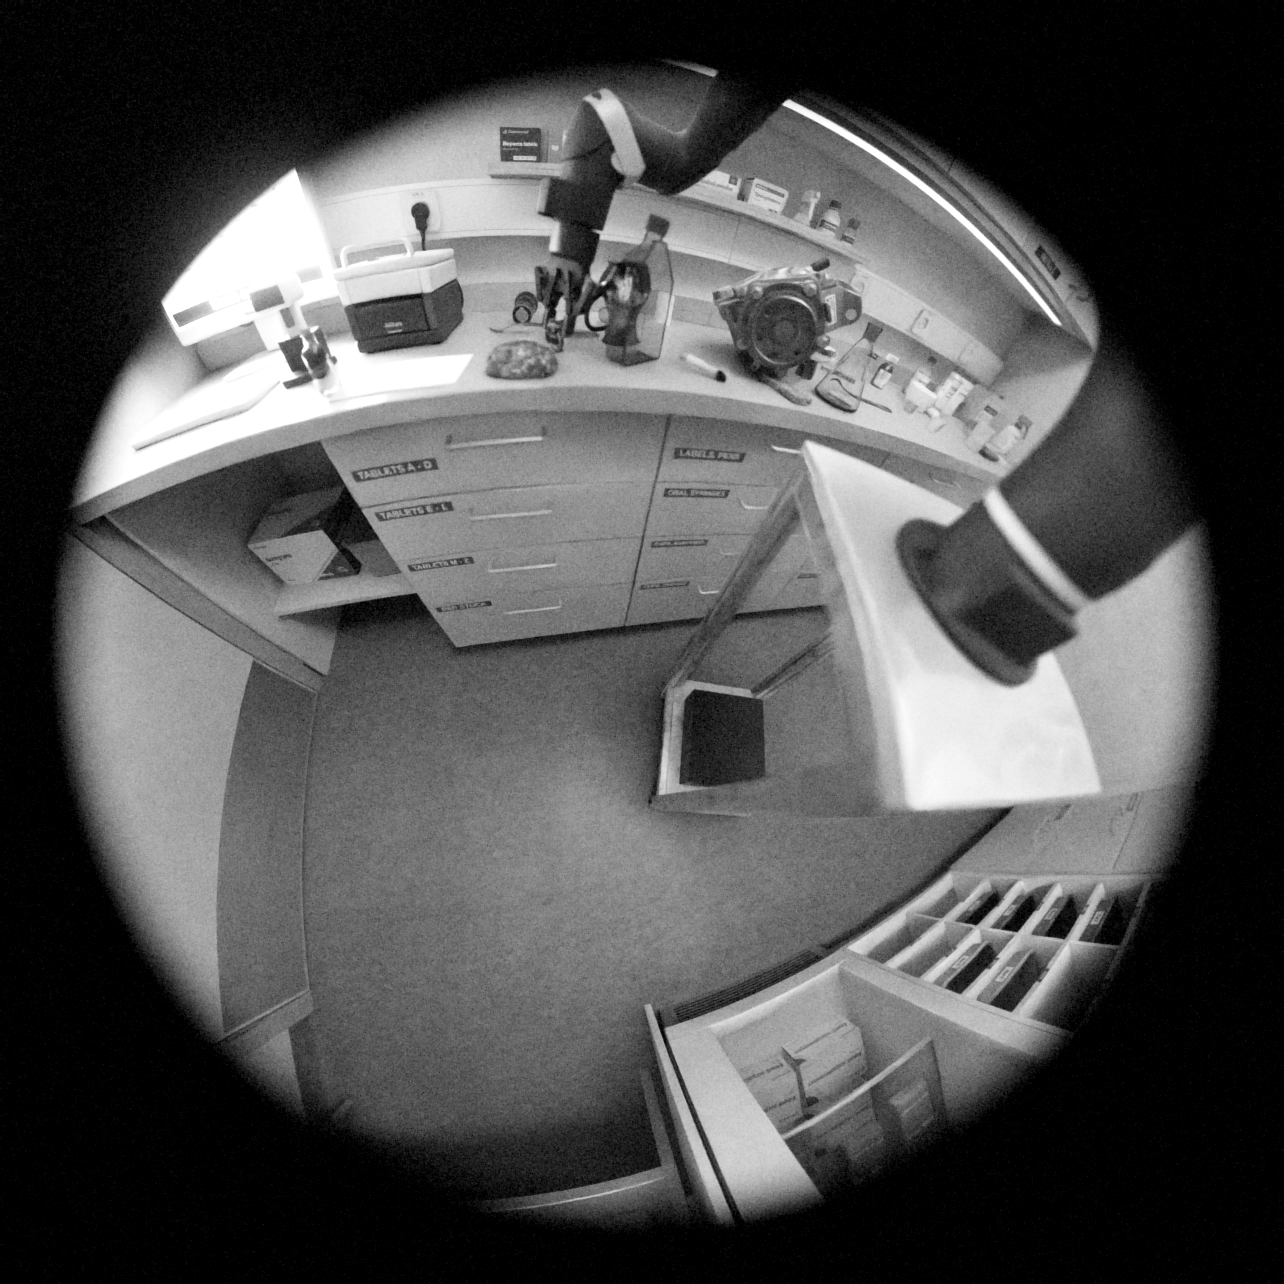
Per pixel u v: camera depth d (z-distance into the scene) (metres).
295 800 0.743
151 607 0.376
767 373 0.581
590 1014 0.665
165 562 0.399
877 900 0.889
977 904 0.643
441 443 0.448
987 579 0.197
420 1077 0.491
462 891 0.777
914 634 0.217
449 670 1.085
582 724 1.071
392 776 0.889
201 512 0.483
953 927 0.607
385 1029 0.539
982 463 0.687
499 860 0.837
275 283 0.232
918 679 0.197
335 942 0.623
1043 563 0.159
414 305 0.392
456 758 0.954
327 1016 0.510
